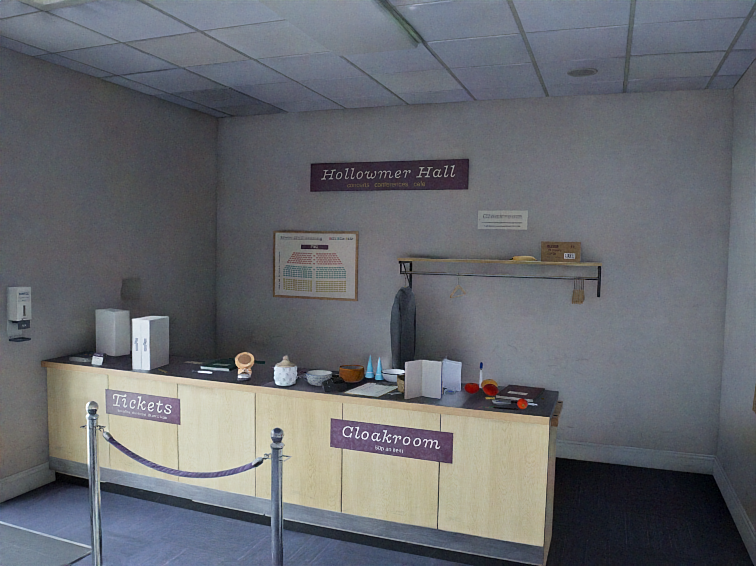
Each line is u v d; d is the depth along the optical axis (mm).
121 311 4547
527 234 5203
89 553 3380
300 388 3645
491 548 3281
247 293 6166
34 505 3984
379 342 5708
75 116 4511
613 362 5015
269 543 3589
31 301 4221
